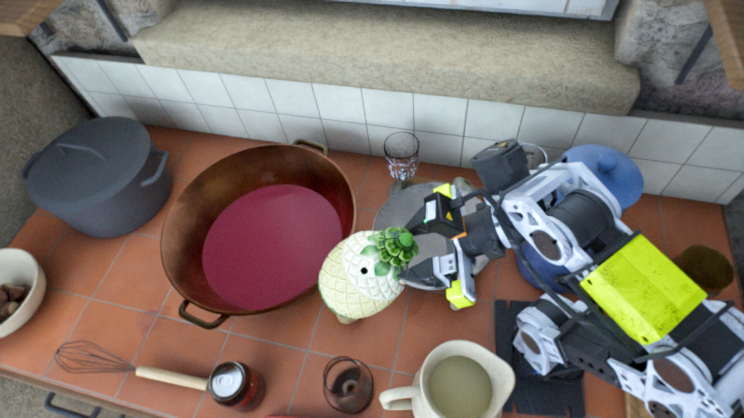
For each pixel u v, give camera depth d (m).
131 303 0.813
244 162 0.860
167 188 0.937
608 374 0.474
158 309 0.802
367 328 0.753
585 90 0.683
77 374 0.745
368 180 0.933
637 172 0.576
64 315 0.809
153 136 1.060
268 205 0.875
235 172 0.863
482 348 0.563
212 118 0.997
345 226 0.799
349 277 0.569
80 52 0.998
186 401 0.707
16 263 0.840
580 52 0.709
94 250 0.886
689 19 0.592
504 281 0.782
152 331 0.779
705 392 0.342
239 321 0.778
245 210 0.873
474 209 0.805
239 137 1.035
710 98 0.693
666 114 0.714
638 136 0.748
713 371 0.352
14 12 0.636
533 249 0.721
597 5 0.699
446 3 0.760
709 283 0.645
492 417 0.517
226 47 0.796
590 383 0.676
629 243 0.407
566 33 0.739
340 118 0.893
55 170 0.838
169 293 0.819
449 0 0.754
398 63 0.732
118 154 0.849
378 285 0.567
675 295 0.381
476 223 0.517
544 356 0.580
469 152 0.886
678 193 0.840
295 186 0.897
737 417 0.384
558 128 0.776
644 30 0.627
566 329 0.536
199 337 0.766
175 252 0.758
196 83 0.908
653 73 0.679
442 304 0.767
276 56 0.779
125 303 0.814
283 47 0.777
